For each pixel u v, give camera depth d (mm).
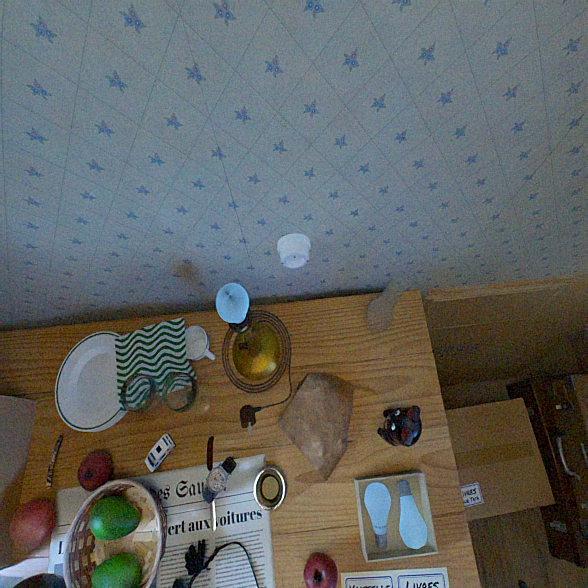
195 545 651
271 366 762
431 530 622
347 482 686
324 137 416
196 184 467
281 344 792
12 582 629
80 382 738
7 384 769
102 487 625
